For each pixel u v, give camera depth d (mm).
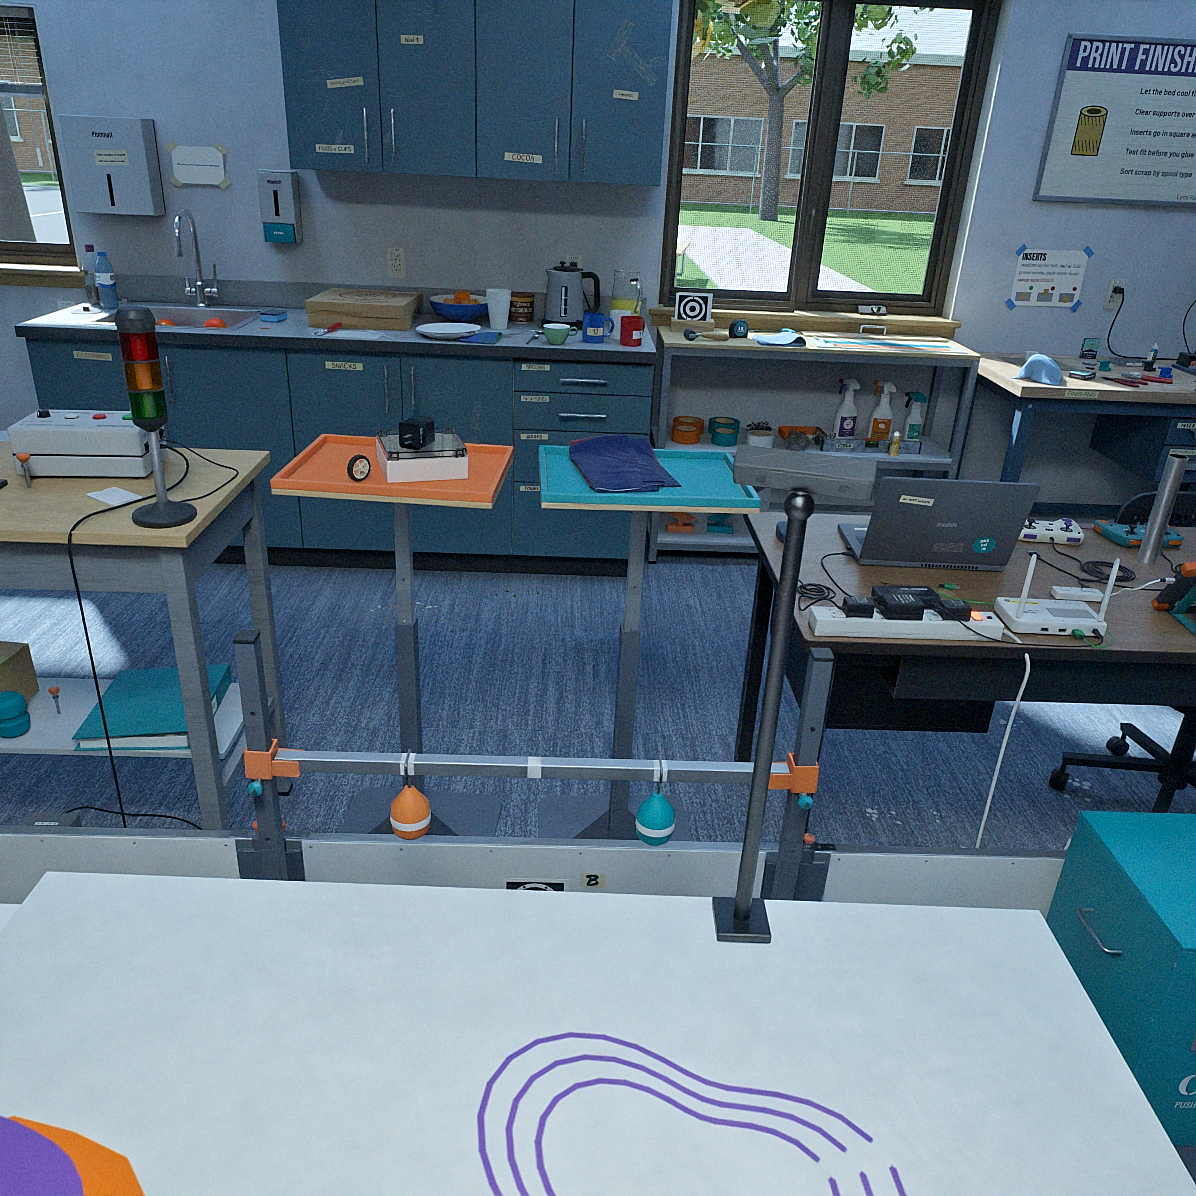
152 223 3742
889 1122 876
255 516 2166
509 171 3382
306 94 3269
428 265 3825
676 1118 870
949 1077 922
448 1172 816
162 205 3687
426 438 1887
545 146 3350
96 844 1878
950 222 3893
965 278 3883
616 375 3449
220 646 3190
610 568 3833
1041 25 3512
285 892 1106
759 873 1939
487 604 3568
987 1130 873
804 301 4012
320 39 3202
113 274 3629
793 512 872
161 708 2183
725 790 2595
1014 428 3550
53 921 1051
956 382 4061
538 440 3545
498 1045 932
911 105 3717
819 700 1476
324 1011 959
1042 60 3560
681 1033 954
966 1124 878
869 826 2483
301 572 3753
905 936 1087
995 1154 852
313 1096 874
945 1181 828
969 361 3656
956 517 2038
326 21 3180
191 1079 884
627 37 3215
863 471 843
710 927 1086
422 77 3254
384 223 3757
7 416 4050
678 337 3707
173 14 3449
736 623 3516
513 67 3246
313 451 2014
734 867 1931
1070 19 3506
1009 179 3730
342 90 3266
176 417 3485
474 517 3668
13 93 3573
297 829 2373
